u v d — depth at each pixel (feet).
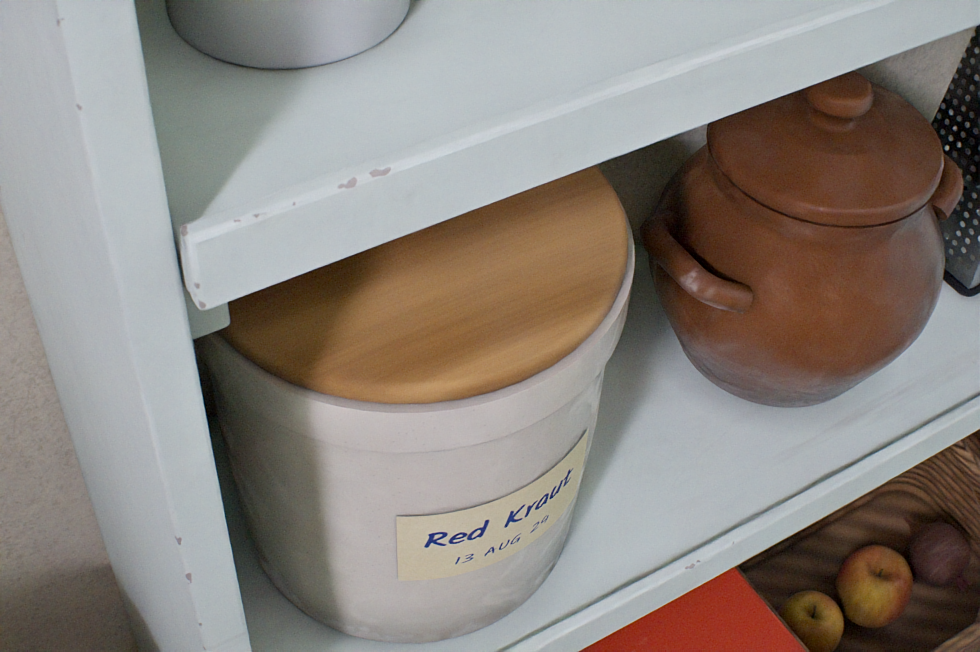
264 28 1.346
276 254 1.226
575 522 2.350
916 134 2.299
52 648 2.708
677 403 2.554
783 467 2.452
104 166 1.086
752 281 2.288
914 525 4.045
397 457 1.761
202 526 1.481
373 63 1.406
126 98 1.054
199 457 1.399
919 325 2.371
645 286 2.776
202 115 1.333
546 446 1.872
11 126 1.464
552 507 2.015
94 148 1.069
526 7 1.492
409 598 2.037
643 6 1.504
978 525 4.075
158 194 1.137
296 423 1.724
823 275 2.252
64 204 1.296
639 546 2.319
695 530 2.346
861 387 2.599
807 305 2.269
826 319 2.275
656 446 2.478
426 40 1.439
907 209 2.198
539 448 1.860
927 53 3.014
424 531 1.885
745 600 3.100
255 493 1.987
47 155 1.282
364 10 1.373
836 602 3.972
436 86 1.380
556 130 1.323
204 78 1.378
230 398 1.860
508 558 2.037
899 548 4.118
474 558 1.975
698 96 1.410
